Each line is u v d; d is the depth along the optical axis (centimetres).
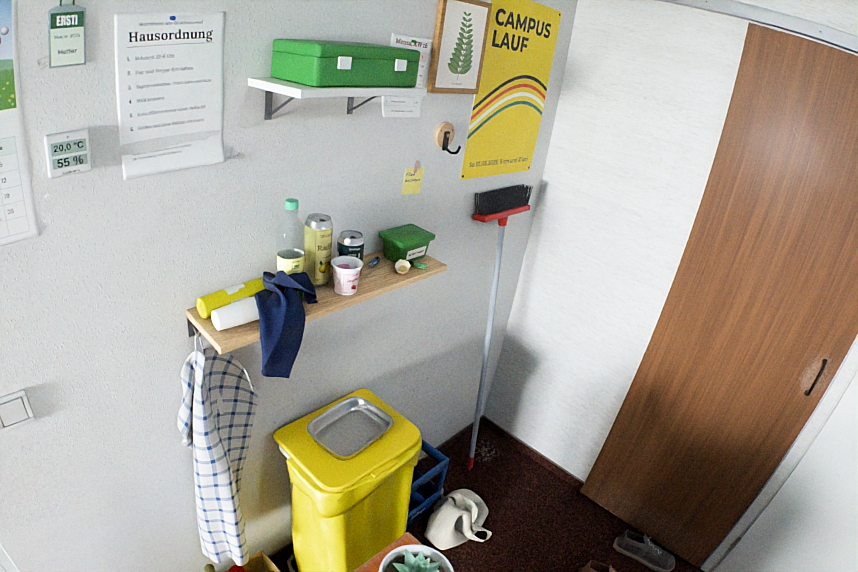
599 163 176.0
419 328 175.6
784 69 118.8
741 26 126.5
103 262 86.4
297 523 145.2
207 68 85.4
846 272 120.9
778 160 128.4
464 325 198.2
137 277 93.1
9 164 66.2
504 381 237.5
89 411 95.3
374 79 93.3
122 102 76.7
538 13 148.6
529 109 167.8
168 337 104.1
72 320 85.6
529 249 208.4
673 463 179.5
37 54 62.4
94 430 97.8
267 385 133.1
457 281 180.7
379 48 90.9
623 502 200.6
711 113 142.4
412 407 196.2
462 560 182.9
